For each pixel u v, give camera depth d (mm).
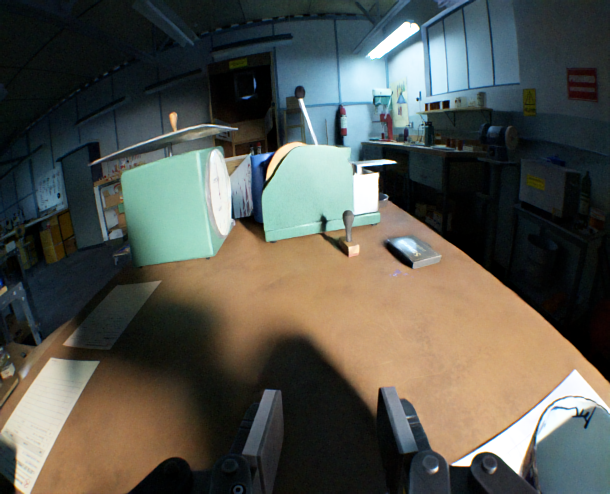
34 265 3951
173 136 477
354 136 4634
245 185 2364
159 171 508
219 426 216
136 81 3876
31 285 2874
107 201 2972
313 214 619
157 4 1536
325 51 4152
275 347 312
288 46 4073
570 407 71
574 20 736
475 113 2223
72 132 3874
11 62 1364
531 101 1419
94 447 170
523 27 1271
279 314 372
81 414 200
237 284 464
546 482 72
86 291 2553
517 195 1787
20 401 176
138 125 4124
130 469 163
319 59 4187
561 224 1009
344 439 198
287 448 196
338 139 4626
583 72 810
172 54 3851
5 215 3921
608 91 629
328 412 224
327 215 625
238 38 3938
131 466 165
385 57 4204
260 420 83
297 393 248
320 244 589
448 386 221
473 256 2346
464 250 2493
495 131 1594
